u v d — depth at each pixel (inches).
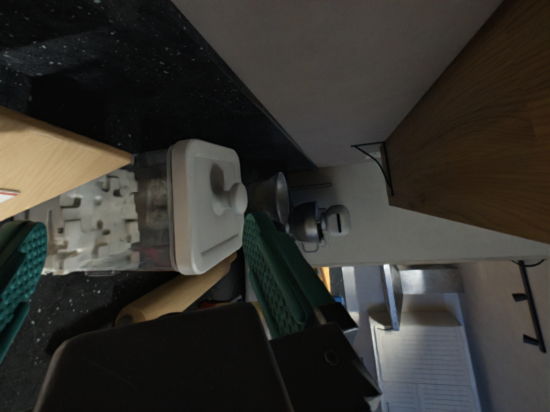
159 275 16.91
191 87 13.44
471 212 14.48
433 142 18.67
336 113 21.97
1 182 6.01
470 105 13.14
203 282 18.16
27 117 4.89
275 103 18.38
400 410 114.95
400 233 57.14
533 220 9.82
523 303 79.80
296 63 13.17
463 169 14.75
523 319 80.81
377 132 30.69
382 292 137.03
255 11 9.30
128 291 14.43
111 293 13.40
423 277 125.68
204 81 12.92
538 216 9.54
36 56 9.74
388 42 12.05
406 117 24.51
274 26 10.20
